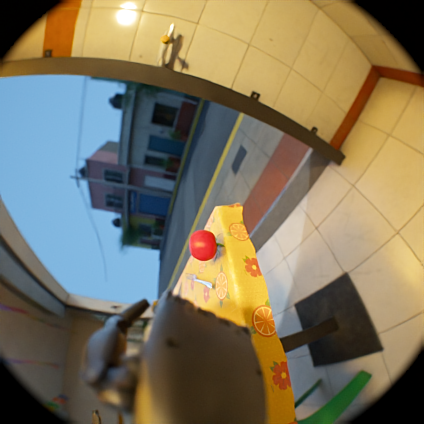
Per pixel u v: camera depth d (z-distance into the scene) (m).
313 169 0.932
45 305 1.605
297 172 1.072
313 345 0.633
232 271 0.273
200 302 0.389
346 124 0.644
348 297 0.561
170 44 0.398
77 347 2.711
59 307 2.013
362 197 0.601
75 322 3.155
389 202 0.467
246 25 0.366
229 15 0.339
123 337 0.085
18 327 1.200
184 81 0.450
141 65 0.391
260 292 0.250
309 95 0.555
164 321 0.078
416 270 0.310
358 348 0.413
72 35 0.287
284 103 0.585
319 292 0.725
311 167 0.949
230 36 0.397
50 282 1.819
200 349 0.067
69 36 0.286
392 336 0.307
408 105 0.335
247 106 0.528
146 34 0.361
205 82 0.459
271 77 0.508
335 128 0.663
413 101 0.306
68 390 1.793
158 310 0.091
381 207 0.502
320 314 0.673
